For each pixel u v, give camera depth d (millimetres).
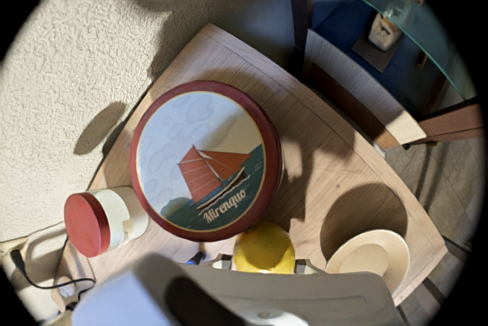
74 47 155
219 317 60
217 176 189
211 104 189
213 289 140
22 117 148
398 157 960
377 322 90
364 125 552
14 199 189
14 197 187
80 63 175
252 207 182
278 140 186
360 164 219
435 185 889
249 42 405
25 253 249
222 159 188
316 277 155
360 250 214
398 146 959
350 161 222
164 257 65
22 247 235
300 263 199
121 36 193
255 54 245
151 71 276
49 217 281
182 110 196
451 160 848
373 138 563
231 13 296
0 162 144
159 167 203
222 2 262
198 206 194
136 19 190
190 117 194
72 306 345
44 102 166
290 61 666
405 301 915
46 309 456
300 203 237
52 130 199
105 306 51
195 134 193
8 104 122
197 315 54
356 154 220
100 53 188
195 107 193
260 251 187
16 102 131
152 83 297
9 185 171
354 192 221
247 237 198
